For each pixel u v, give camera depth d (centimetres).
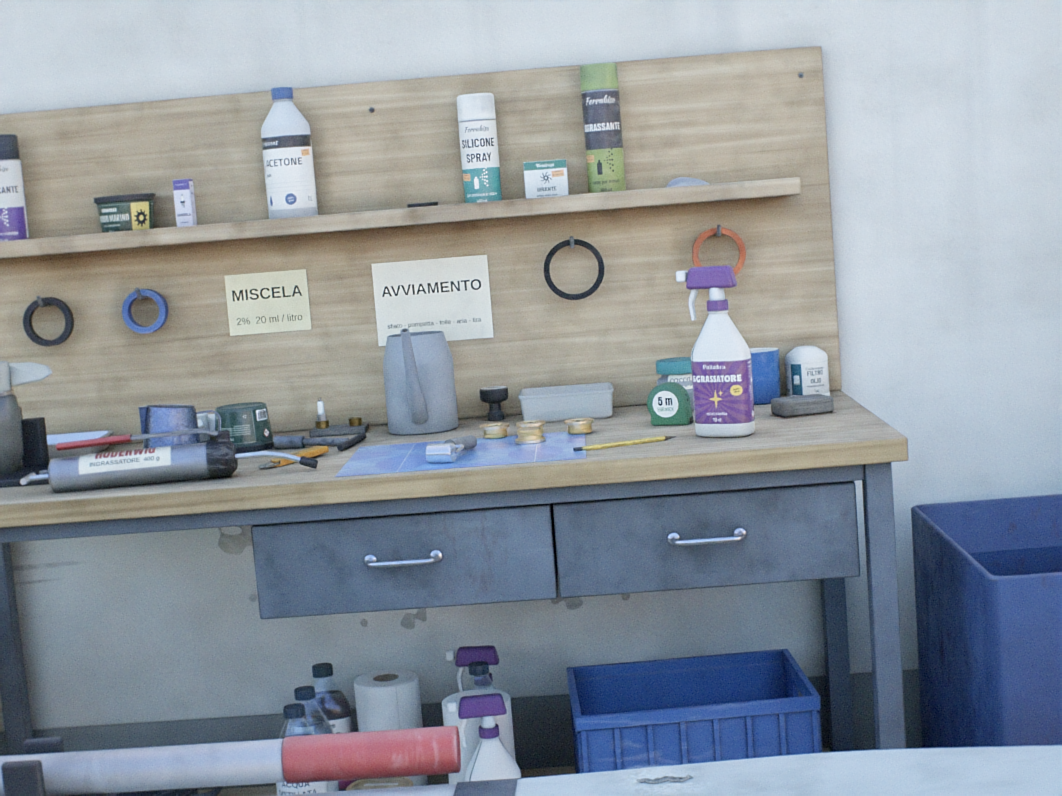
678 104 297.5
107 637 314.3
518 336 303.0
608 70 288.2
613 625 311.7
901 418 305.8
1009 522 293.3
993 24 297.1
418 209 287.7
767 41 298.4
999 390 304.8
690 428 269.9
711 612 311.0
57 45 301.5
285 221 288.5
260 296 303.2
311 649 313.6
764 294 301.1
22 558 312.9
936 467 306.7
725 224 299.8
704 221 299.8
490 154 290.6
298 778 123.0
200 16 300.3
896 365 304.7
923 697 293.5
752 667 298.3
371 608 253.5
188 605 313.2
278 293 303.0
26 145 301.1
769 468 244.4
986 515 293.2
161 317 300.1
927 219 301.5
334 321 303.5
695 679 298.2
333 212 301.2
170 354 305.0
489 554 252.1
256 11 300.0
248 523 251.0
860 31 297.8
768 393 291.3
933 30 297.5
